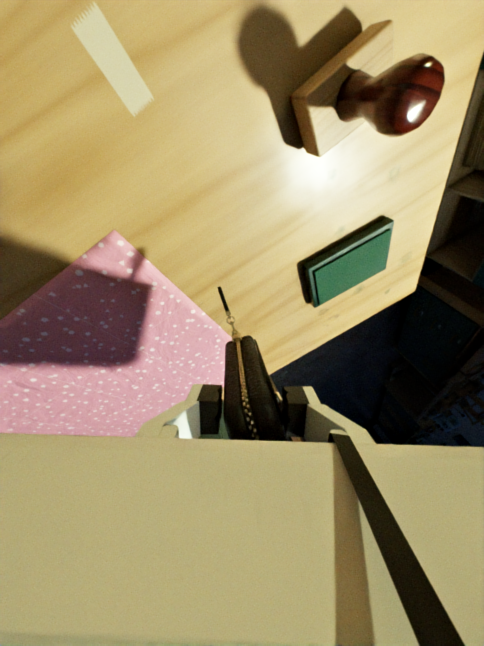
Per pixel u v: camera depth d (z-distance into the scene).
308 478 0.054
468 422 3.416
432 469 0.057
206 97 0.125
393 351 3.266
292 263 0.230
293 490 0.051
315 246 0.225
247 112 0.135
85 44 0.100
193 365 0.290
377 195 0.209
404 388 4.152
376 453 0.062
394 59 0.142
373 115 0.109
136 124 0.123
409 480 0.054
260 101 0.134
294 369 2.533
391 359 3.487
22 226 0.136
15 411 0.238
